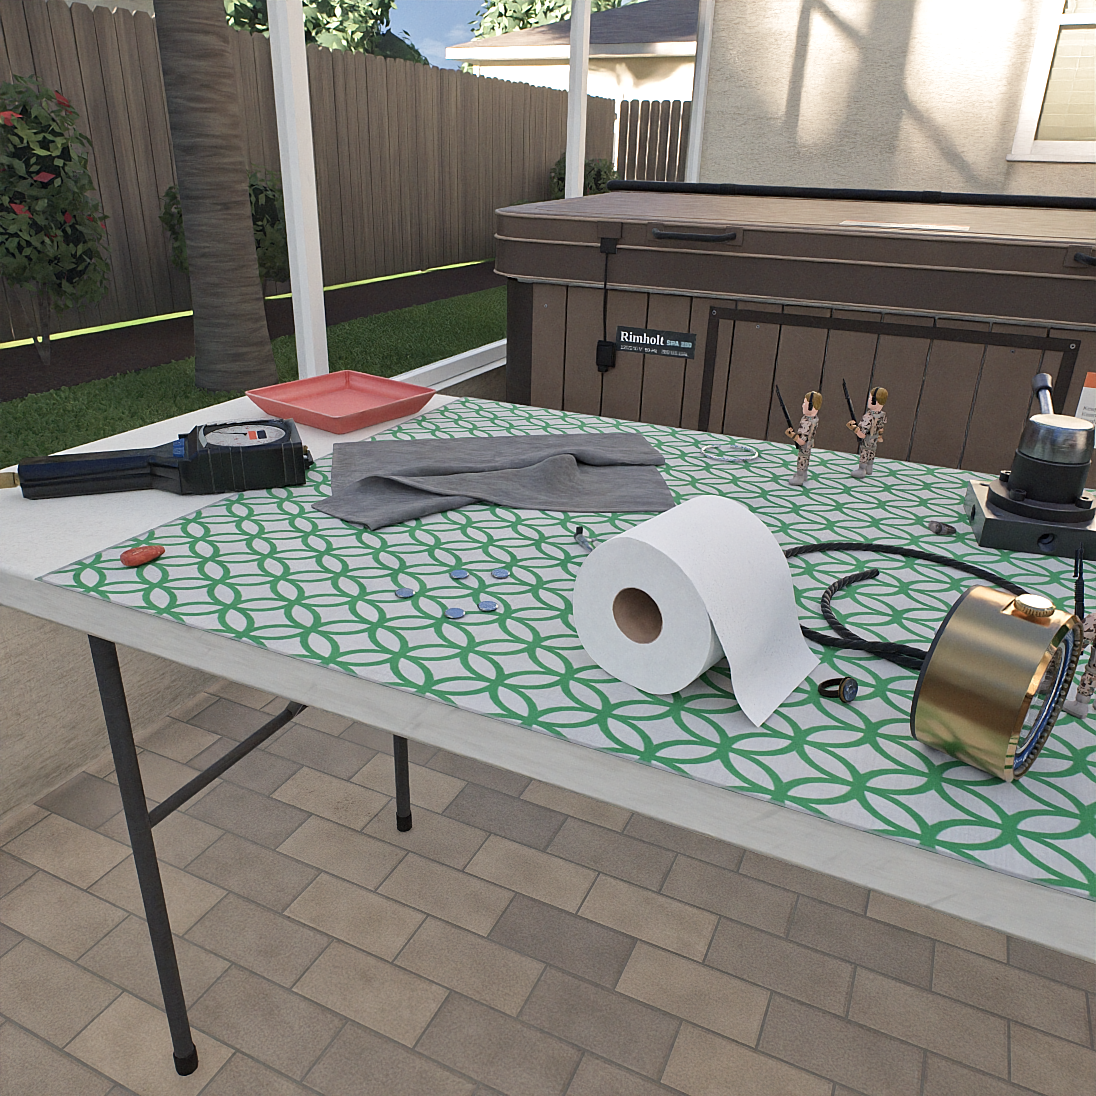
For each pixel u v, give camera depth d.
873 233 1.811
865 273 1.845
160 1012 1.185
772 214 2.162
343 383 1.268
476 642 0.632
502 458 1.011
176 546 0.771
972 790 0.495
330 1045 1.147
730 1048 1.157
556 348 2.236
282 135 1.866
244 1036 1.156
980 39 3.727
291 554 0.762
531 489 0.915
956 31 3.752
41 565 0.732
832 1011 1.211
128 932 1.304
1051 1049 1.167
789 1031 1.182
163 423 1.116
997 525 0.801
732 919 1.354
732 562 0.560
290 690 0.627
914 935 1.334
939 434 1.919
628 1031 1.176
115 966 1.249
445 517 0.848
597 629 0.589
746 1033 1.177
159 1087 1.090
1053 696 0.520
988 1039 1.178
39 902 1.351
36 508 0.846
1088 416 1.786
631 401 2.200
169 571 0.725
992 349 1.818
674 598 0.540
